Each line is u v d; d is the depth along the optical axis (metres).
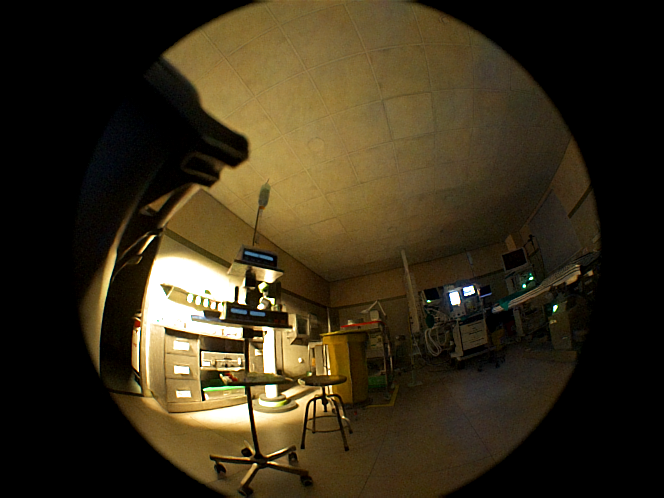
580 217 1.533
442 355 4.204
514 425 0.422
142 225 0.342
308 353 4.260
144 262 3.822
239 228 3.143
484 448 0.391
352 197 3.036
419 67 1.182
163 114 0.149
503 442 0.347
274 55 1.050
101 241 0.093
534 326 2.067
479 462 0.307
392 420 1.169
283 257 4.353
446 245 4.854
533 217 3.323
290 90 1.439
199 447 0.534
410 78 1.320
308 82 1.382
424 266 5.694
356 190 2.897
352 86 1.453
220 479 0.315
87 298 0.077
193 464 0.343
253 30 0.740
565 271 0.749
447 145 2.089
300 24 0.781
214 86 1.173
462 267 5.197
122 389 0.708
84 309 0.071
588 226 1.317
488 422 0.615
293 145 2.082
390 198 3.100
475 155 2.172
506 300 1.972
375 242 4.426
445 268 5.407
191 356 1.309
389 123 1.858
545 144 1.544
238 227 3.122
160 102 0.137
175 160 0.239
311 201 3.047
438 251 5.165
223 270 2.605
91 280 0.081
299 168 2.422
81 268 0.065
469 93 1.324
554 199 2.279
